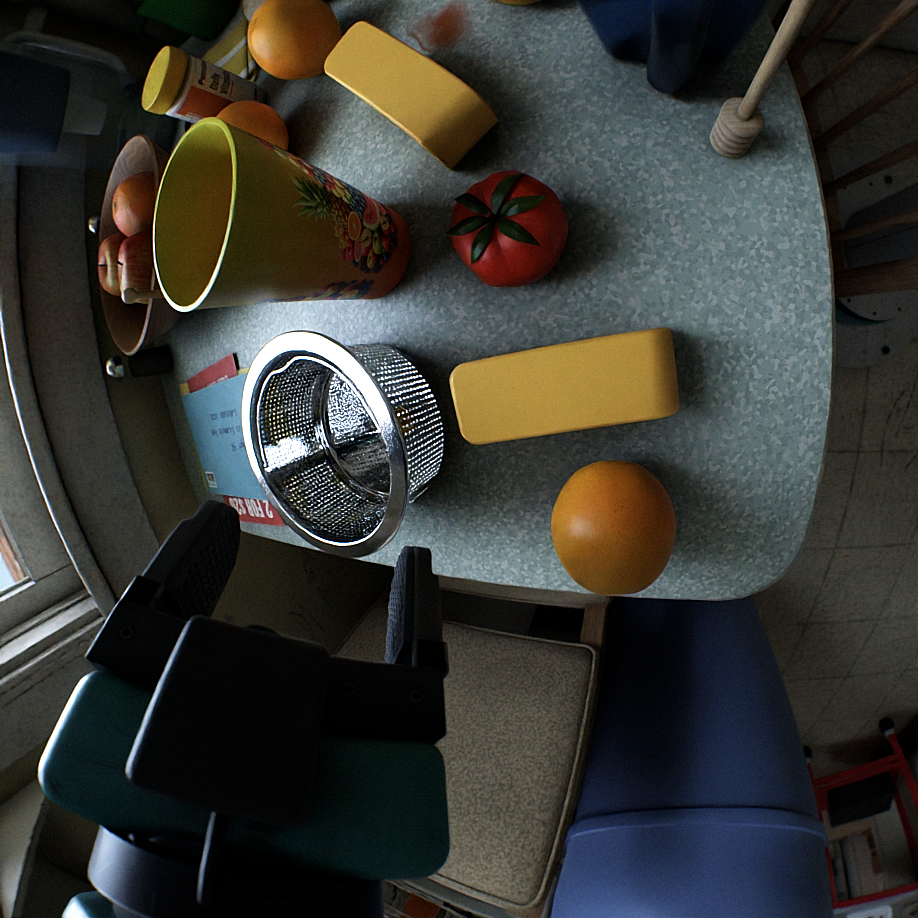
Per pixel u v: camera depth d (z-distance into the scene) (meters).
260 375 0.186
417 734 0.069
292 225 0.109
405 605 0.109
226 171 0.114
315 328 0.242
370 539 0.187
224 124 0.075
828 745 0.787
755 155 0.101
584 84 0.120
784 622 0.794
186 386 0.354
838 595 0.691
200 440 0.365
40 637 0.237
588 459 0.191
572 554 0.146
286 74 0.145
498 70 0.132
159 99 0.127
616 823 0.324
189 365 0.342
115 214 0.201
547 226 0.126
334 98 0.172
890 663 0.616
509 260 0.137
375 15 0.136
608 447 0.184
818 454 0.133
